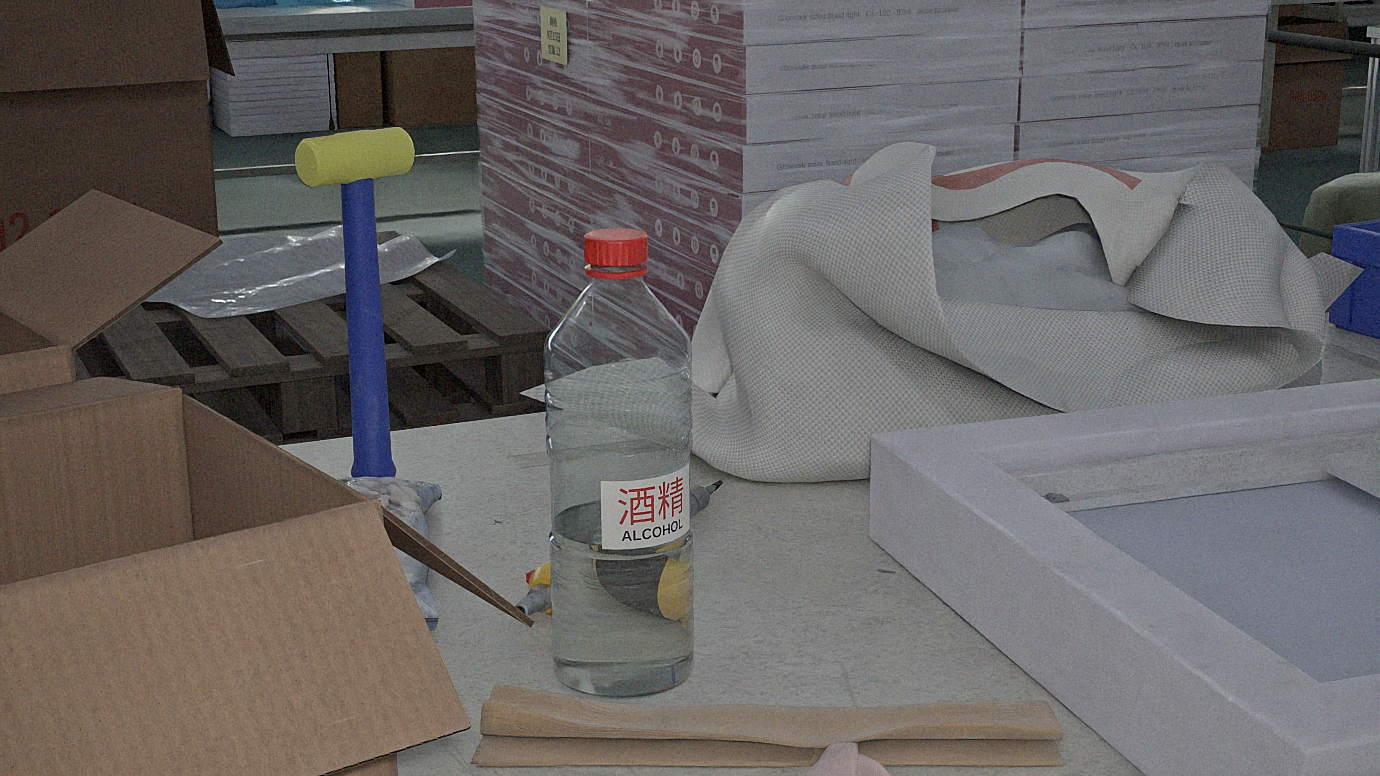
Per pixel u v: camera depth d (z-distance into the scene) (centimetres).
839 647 129.7
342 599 84.7
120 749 76.7
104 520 105.4
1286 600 126.4
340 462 168.6
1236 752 101.7
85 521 104.8
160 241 124.1
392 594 85.9
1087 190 179.6
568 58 374.8
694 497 151.4
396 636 84.8
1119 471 144.9
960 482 135.3
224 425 102.1
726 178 312.6
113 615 79.7
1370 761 97.3
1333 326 211.8
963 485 134.7
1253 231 170.3
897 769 112.8
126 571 81.0
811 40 306.1
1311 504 144.2
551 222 396.6
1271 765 98.7
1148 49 333.4
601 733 114.1
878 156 199.4
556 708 117.0
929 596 138.2
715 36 310.1
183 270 119.4
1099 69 330.3
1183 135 340.8
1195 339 173.7
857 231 153.8
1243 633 109.5
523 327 345.7
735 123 308.8
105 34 400.1
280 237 414.3
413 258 396.0
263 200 677.6
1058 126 329.5
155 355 329.0
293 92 825.2
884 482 144.8
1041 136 328.6
